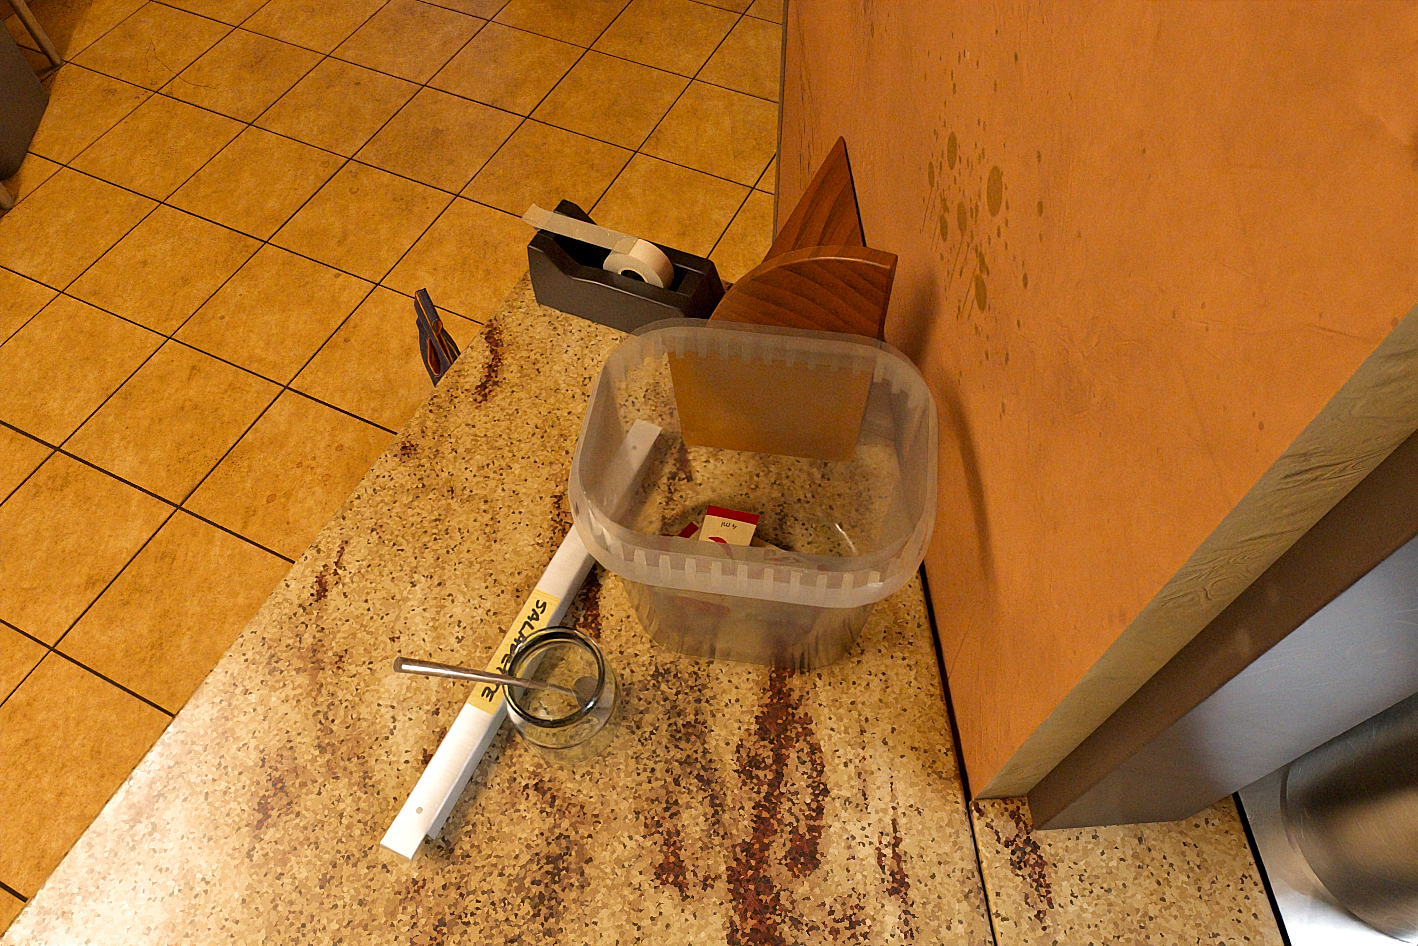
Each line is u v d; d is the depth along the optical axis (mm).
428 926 533
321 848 557
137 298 2013
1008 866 545
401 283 2024
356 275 2042
